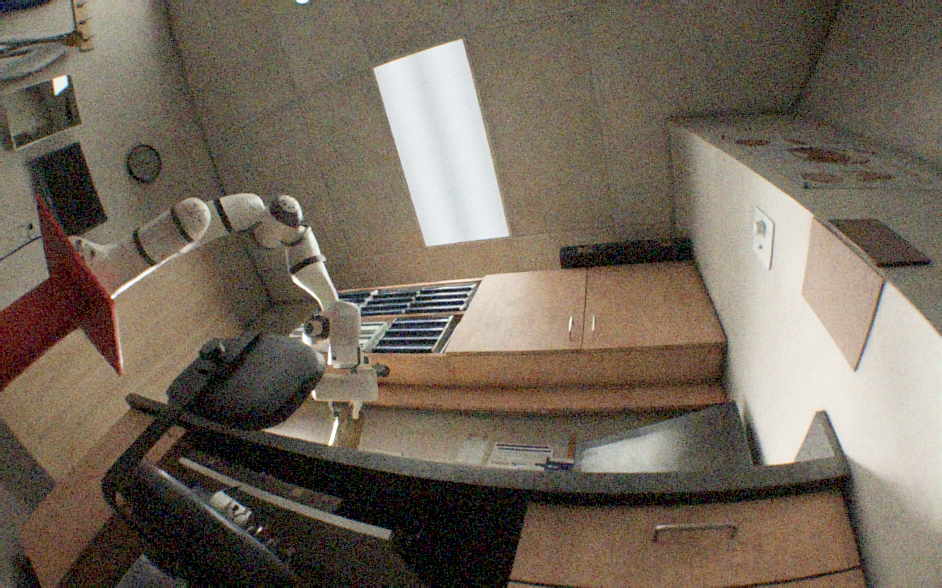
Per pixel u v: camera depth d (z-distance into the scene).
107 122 1.787
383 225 2.559
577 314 1.463
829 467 0.386
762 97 1.485
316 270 1.137
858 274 0.371
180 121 2.366
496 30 1.736
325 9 1.866
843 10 1.013
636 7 1.476
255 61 2.149
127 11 1.709
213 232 0.960
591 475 0.535
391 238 2.595
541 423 1.458
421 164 2.247
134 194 2.061
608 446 1.081
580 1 1.539
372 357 1.604
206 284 2.402
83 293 0.565
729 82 1.514
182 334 2.203
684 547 0.409
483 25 1.738
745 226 0.866
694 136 1.260
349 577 0.820
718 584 0.346
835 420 0.432
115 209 1.927
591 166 1.983
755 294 0.834
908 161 0.619
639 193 1.975
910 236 0.358
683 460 0.868
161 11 1.987
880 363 0.324
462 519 0.658
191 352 2.267
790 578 0.306
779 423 0.664
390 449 1.517
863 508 0.310
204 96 2.392
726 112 1.597
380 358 1.592
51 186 1.428
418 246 2.567
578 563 0.440
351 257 2.774
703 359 1.158
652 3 1.439
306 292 3.115
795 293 0.600
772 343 0.728
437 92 1.990
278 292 3.228
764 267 0.760
